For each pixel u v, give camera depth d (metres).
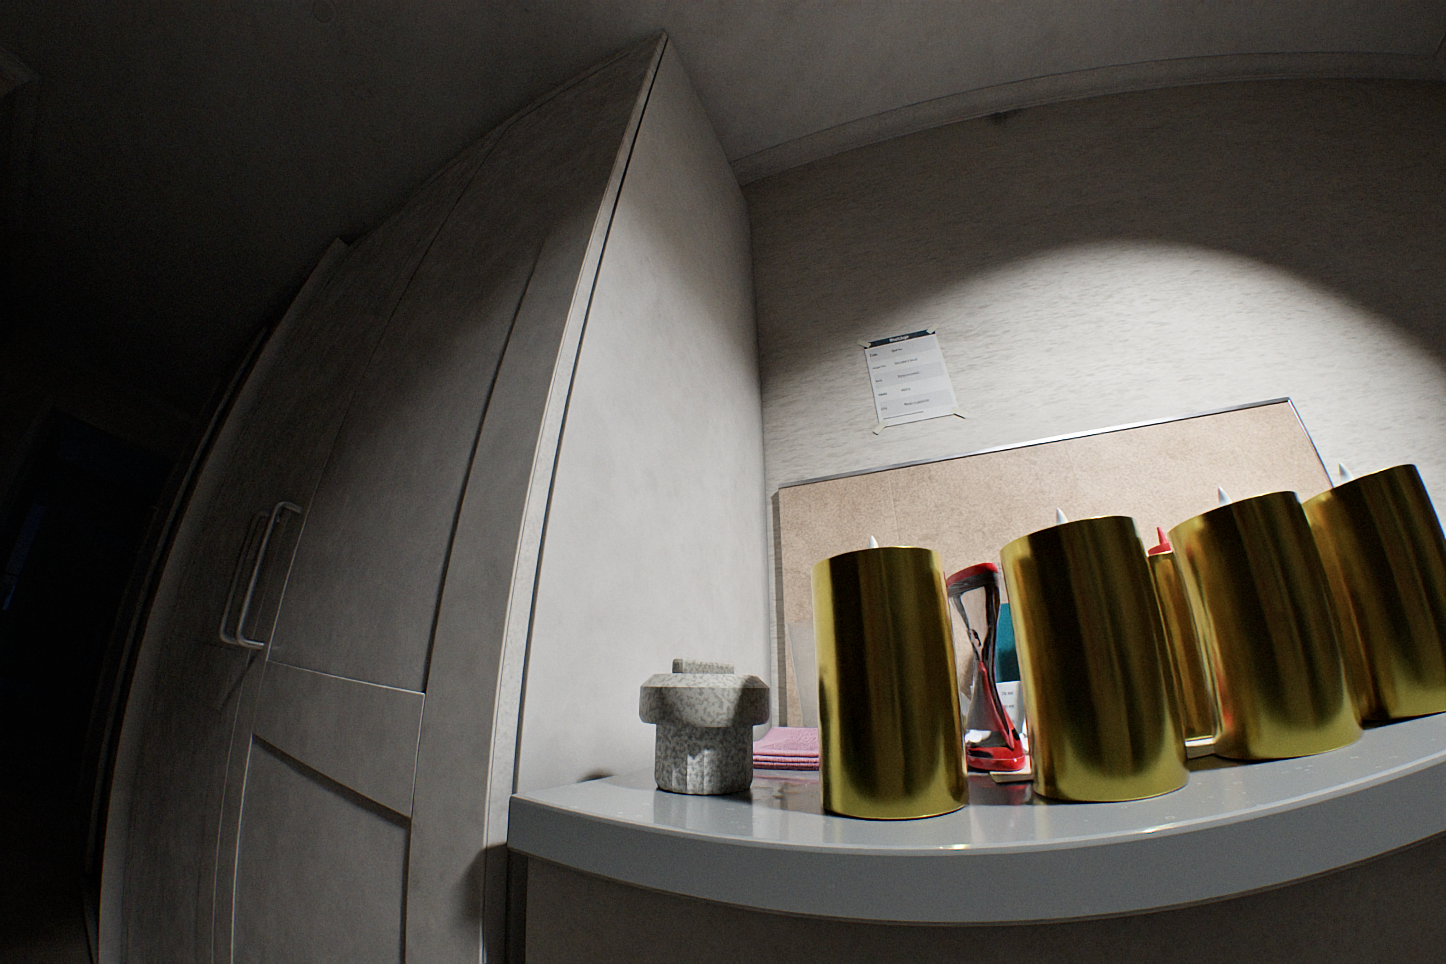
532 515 0.303
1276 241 0.581
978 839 0.131
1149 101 0.834
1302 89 0.624
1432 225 0.391
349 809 0.265
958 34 0.894
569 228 0.453
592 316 0.404
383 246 0.929
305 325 1.035
